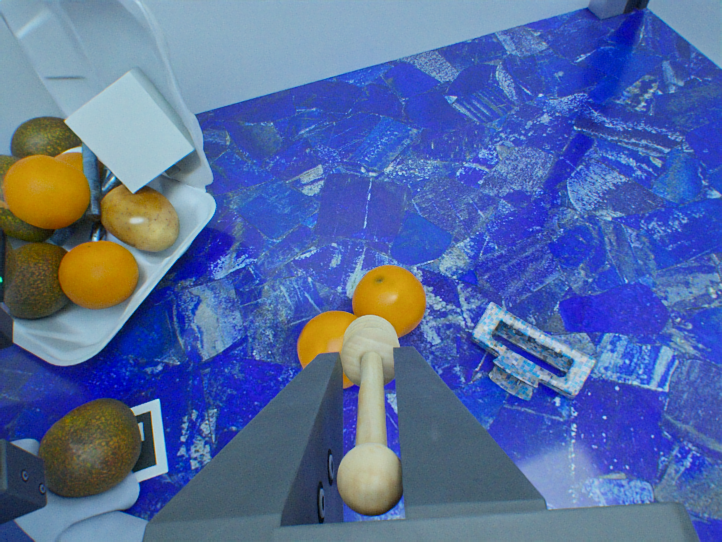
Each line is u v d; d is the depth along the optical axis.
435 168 0.652
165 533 0.072
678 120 0.673
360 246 0.594
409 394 0.119
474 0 0.744
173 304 0.566
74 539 0.402
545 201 0.613
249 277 0.579
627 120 0.679
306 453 0.095
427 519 0.066
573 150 0.655
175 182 0.599
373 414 0.118
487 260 0.573
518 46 0.777
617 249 0.571
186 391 0.510
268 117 0.723
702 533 0.419
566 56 0.758
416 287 0.494
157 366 0.527
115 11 0.480
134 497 0.450
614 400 0.481
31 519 0.400
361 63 0.762
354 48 0.739
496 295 0.549
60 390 0.519
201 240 0.612
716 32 0.712
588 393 0.486
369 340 0.173
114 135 0.514
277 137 0.700
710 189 0.609
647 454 0.454
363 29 0.721
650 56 0.746
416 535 0.065
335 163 0.667
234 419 0.492
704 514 0.426
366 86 0.747
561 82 0.727
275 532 0.067
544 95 0.714
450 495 0.074
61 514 0.399
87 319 0.561
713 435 0.459
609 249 0.572
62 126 0.641
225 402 0.502
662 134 0.661
